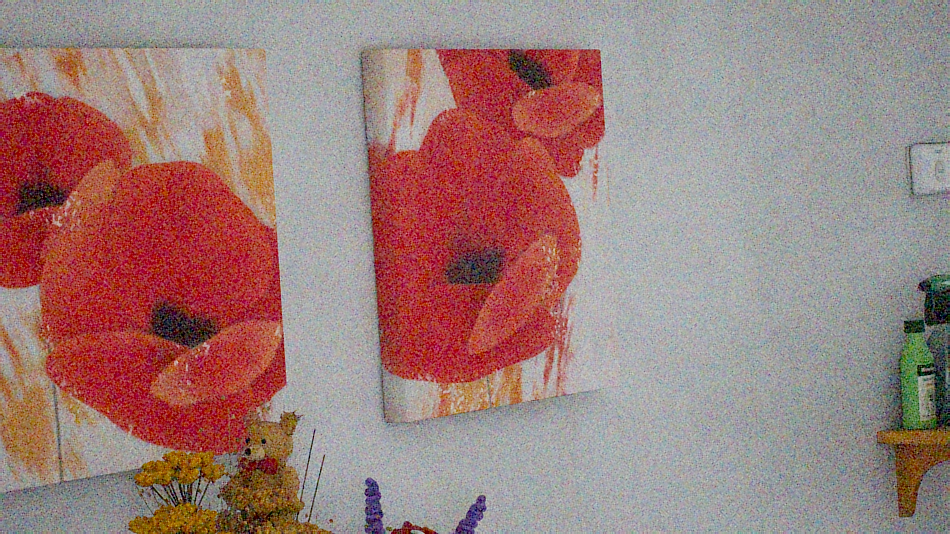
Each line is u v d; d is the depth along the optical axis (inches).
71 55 100.31
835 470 147.31
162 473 98.57
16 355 97.73
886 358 152.22
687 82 136.57
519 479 124.26
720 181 138.79
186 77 105.21
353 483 114.83
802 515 144.38
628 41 132.43
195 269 105.33
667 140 134.95
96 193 101.15
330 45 114.44
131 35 104.94
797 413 144.27
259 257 108.31
